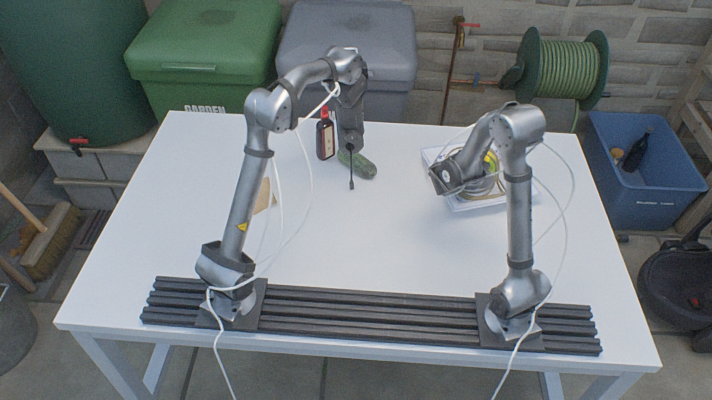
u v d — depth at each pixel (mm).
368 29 1749
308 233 1275
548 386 1541
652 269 1888
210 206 1334
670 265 1974
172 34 1699
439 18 2193
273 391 1740
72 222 2227
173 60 1635
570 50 1986
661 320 1968
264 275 1182
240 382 1760
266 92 893
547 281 981
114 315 1098
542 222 1317
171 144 1509
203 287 1119
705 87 2379
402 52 1655
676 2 2082
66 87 1769
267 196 1327
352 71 1021
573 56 1984
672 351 1873
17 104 2275
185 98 1777
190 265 1197
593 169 2392
